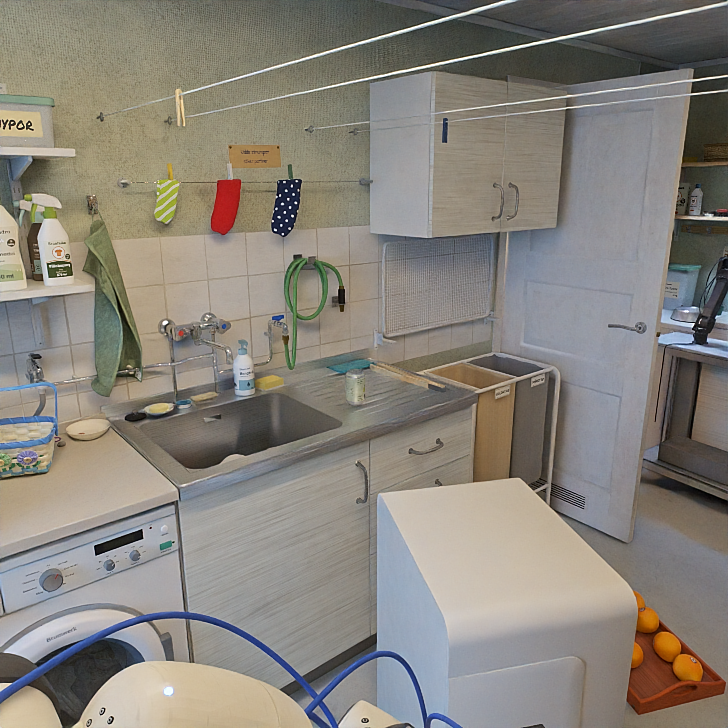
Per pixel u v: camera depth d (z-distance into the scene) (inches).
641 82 94.76
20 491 58.32
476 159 90.00
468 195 90.53
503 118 91.80
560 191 109.07
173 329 75.84
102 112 69.78
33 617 53.40
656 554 108.35
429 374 107.79
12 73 63.65
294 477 68.39
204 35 75.14
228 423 82.28
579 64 122.64
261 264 86.74
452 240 110.22
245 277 85.59
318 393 85.75
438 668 44.48
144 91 72.14
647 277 99.44
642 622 86.88
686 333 132.63
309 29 83.84
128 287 75.72
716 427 131.50
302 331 93.65
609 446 110.69
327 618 76.49
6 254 59.07
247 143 81.64
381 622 62.78
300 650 74.69
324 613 75.97
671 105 91.97
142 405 79.38
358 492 75.27
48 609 54.09
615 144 99.85
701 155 145.92
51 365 71.99
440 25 98.15
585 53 123.11
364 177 94.99
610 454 110.89
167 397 81.33
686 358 120.73
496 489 59.98
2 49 62.69
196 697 15.25
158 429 76.21
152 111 73.18
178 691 15.05
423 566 47.97
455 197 88.91
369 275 99.71
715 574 102.71
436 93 82.48
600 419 110.96
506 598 44.21
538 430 112.02
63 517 53.68
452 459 85.61
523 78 112.25
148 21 70.82
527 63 112.93
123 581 58.07
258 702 16.78
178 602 62.41
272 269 88.04
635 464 106.96
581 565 47.96
